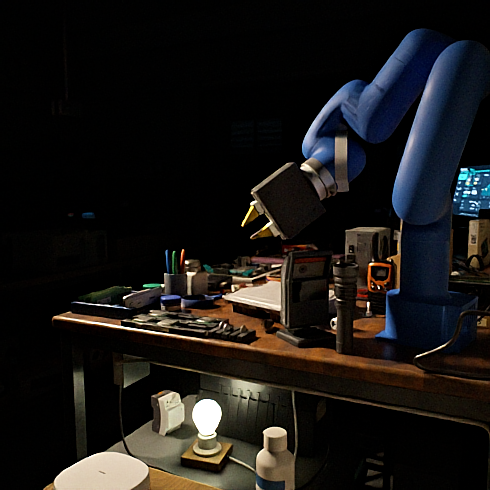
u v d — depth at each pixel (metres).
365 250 1.319
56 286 2.536
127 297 1.025
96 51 5.802
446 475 1.449
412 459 1.525
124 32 5.597
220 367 0.891
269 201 0.886
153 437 1.229
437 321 0.813
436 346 0.818
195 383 3.116
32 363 2.553
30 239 2.575
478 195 2.349
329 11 4.555
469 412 0.710
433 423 1.700
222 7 5.029
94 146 6.058
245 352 0.847
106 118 5.931
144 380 3.167
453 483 1.442
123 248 2.950
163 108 5.557
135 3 4.972
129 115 5.776
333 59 4.658
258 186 0.897
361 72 4.556
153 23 5.414
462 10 4.140
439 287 0.846
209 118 8.370
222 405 1.218
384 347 0.837
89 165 6.124
